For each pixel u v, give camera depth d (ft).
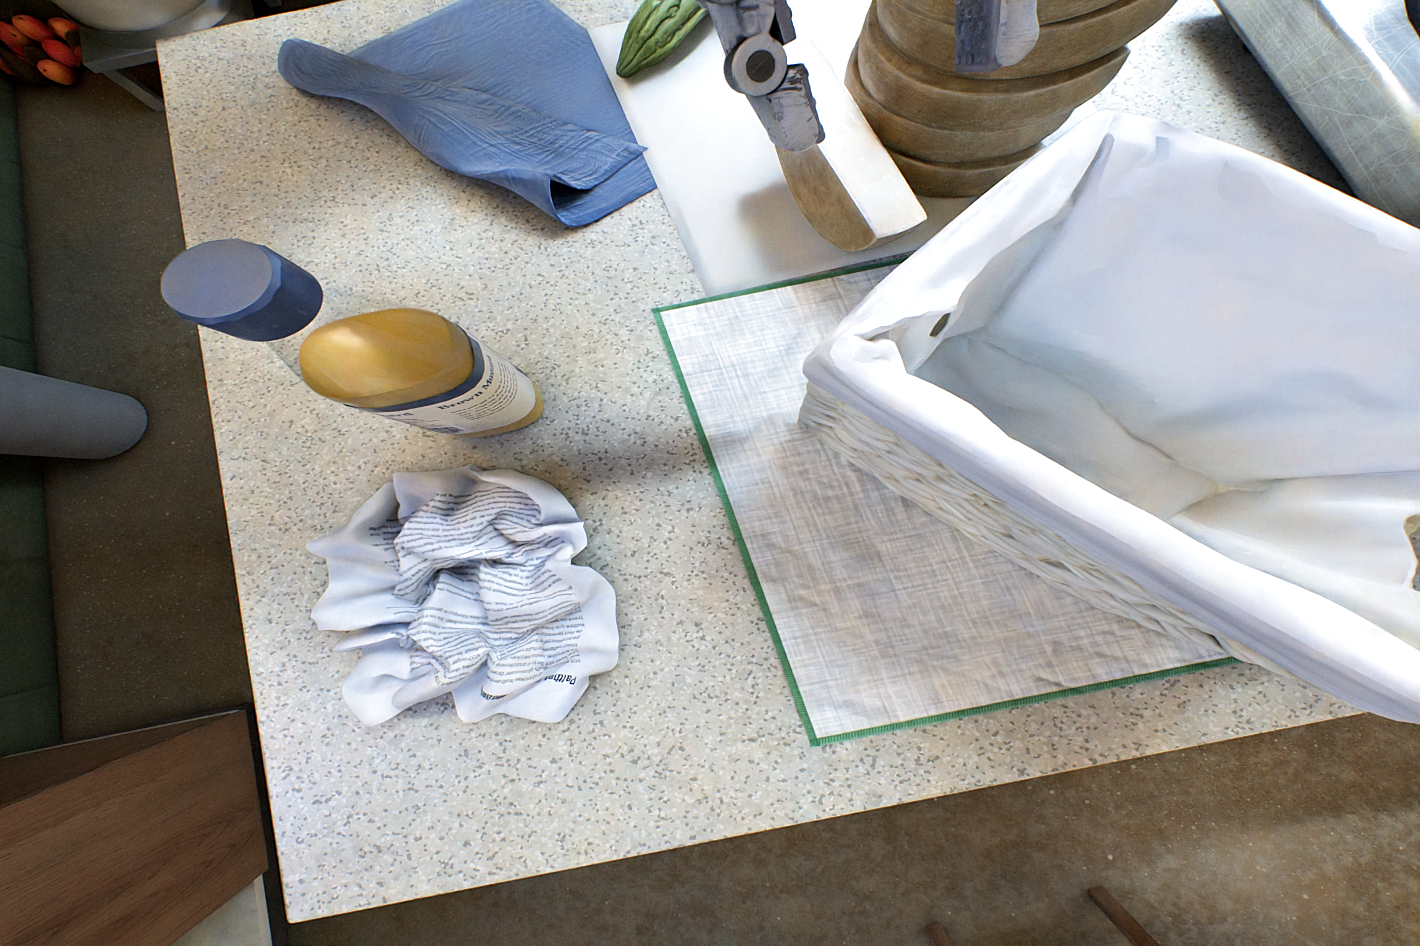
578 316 1.018
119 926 2.513
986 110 0.792
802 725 0.847
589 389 0.985
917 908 3.299
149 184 4.746
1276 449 0.700
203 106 1.170
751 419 0.953
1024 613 0.862
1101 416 0.844
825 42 1.124
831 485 0.921
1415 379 0.548
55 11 4.916
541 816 0.838
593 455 0.958
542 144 1.092
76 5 4.031
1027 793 3.402
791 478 0.927
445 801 0.849
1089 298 0.670
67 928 2.348
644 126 1.094
